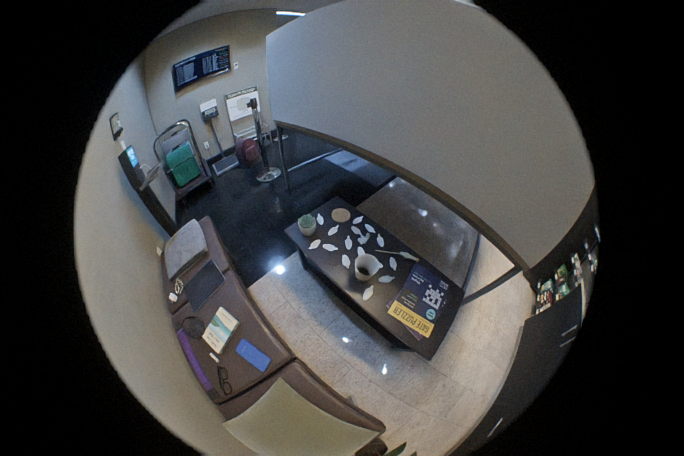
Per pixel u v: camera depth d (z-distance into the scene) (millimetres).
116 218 257
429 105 380
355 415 299
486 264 1156
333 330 888
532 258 290
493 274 1079
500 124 233
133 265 333
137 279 328
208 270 620
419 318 533
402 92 412
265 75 1798
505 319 766
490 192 378
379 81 436
